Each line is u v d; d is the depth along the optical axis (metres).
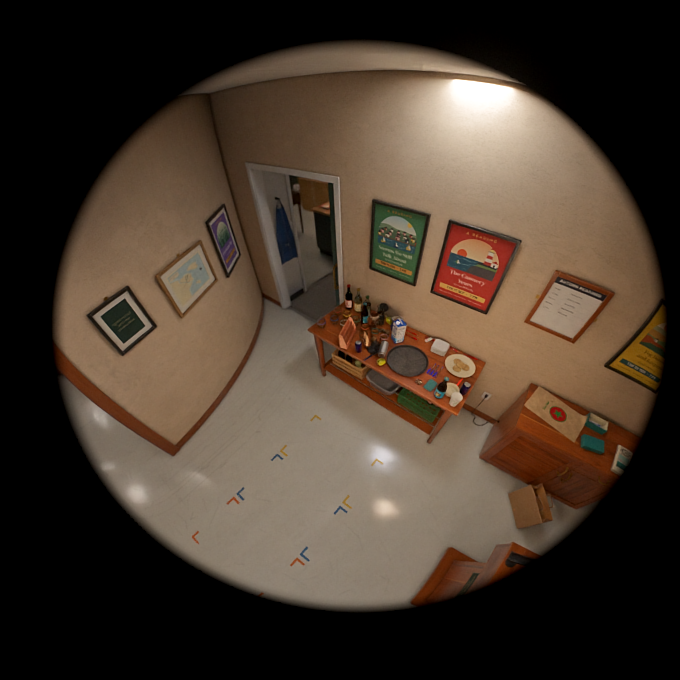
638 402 1.537
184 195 1.889
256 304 3.583
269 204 2.996
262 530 1.962
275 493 2.186
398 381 2.080
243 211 3.048
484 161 1.347
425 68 1.093
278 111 1.890
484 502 2.130
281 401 2.857
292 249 3.598
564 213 1.263
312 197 6.454
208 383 2.580
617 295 1.314
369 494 2.202
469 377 2.111
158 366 1.966
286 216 3.226
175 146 1.681
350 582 1.702
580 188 1.143
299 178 6.285
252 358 3.282
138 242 1.571
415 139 1.485
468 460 2.410
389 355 2.264
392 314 2.590
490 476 2.293
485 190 1.442
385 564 1.804
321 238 4.968
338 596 1.615
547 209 1.304
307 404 2.836
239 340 3.030
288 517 2.048
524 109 1.066
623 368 1.499
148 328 1.792
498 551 1.170
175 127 1.623
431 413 2.391
